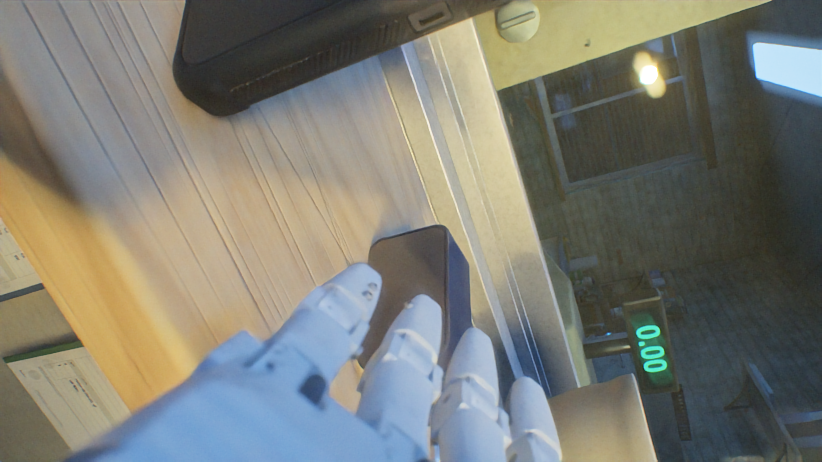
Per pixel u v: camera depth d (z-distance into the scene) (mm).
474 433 96
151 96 132
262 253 162
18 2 103
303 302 92
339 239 213
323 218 204
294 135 198
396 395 86
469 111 384
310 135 210
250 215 160
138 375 128
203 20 138
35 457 625
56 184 108
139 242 119
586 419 241
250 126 171
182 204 134
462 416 102
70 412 522
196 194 140
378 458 53
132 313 119
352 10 114
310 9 119
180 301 126
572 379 466
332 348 84
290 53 122
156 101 134
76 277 118
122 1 130
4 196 113
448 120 351
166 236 127
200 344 129
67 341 509
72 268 117
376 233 250
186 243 132
